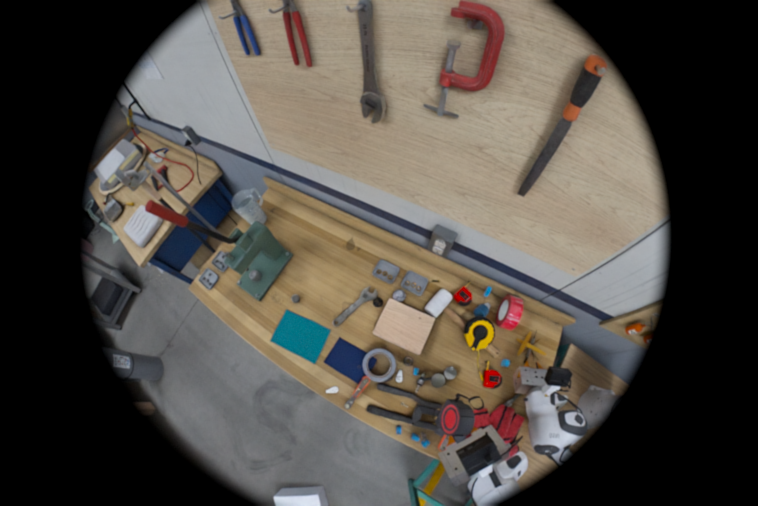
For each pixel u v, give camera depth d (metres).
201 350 1.674
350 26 0.367
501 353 0.810
